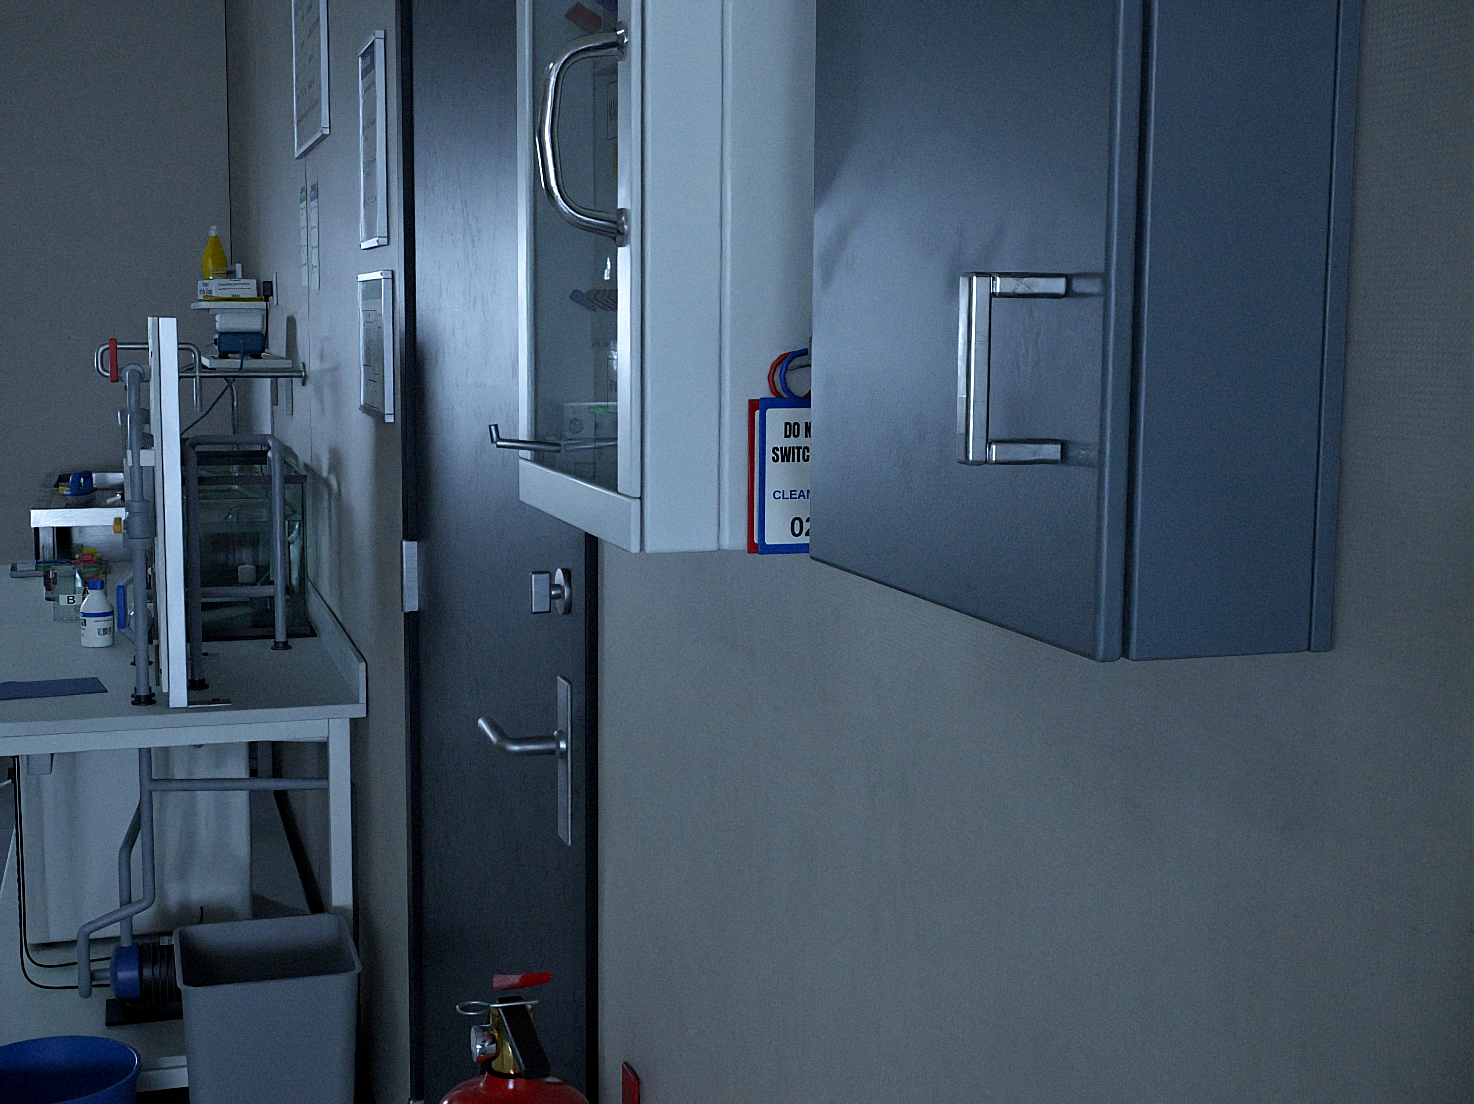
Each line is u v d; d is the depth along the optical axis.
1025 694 0.819
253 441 3.761
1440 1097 0.563
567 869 1.723
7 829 5.146
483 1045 1.442
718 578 1.244
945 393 0.680
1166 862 0.710
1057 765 0.792
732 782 1.228
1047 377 0.604
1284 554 0.595
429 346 2.415
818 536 0.810
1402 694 0.575
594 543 1.567
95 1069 2.992
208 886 3.748
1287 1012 0.638
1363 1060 0.599
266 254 5.101
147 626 3.119
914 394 0.706
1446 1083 0.561
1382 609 0.583
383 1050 3.098
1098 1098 0.767
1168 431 0.577
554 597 1.681
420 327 2.484
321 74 3.446
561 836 1.720
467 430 2.162
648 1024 1.453
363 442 3.112
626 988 1.516
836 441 0.786
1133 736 0.731
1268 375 0.585
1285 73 0.575
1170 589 0.584
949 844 0.901
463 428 2.188
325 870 3.989
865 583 0.994
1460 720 0.550
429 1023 2.597
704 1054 1.309
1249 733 0.655
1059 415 0.597
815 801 1.078
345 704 3.138
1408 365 0.567
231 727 3.106
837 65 0.772
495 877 2.076
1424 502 0.562
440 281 2.315
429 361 2.419
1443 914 0.560
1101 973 0.761
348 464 3.336
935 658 0.910
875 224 0.738
